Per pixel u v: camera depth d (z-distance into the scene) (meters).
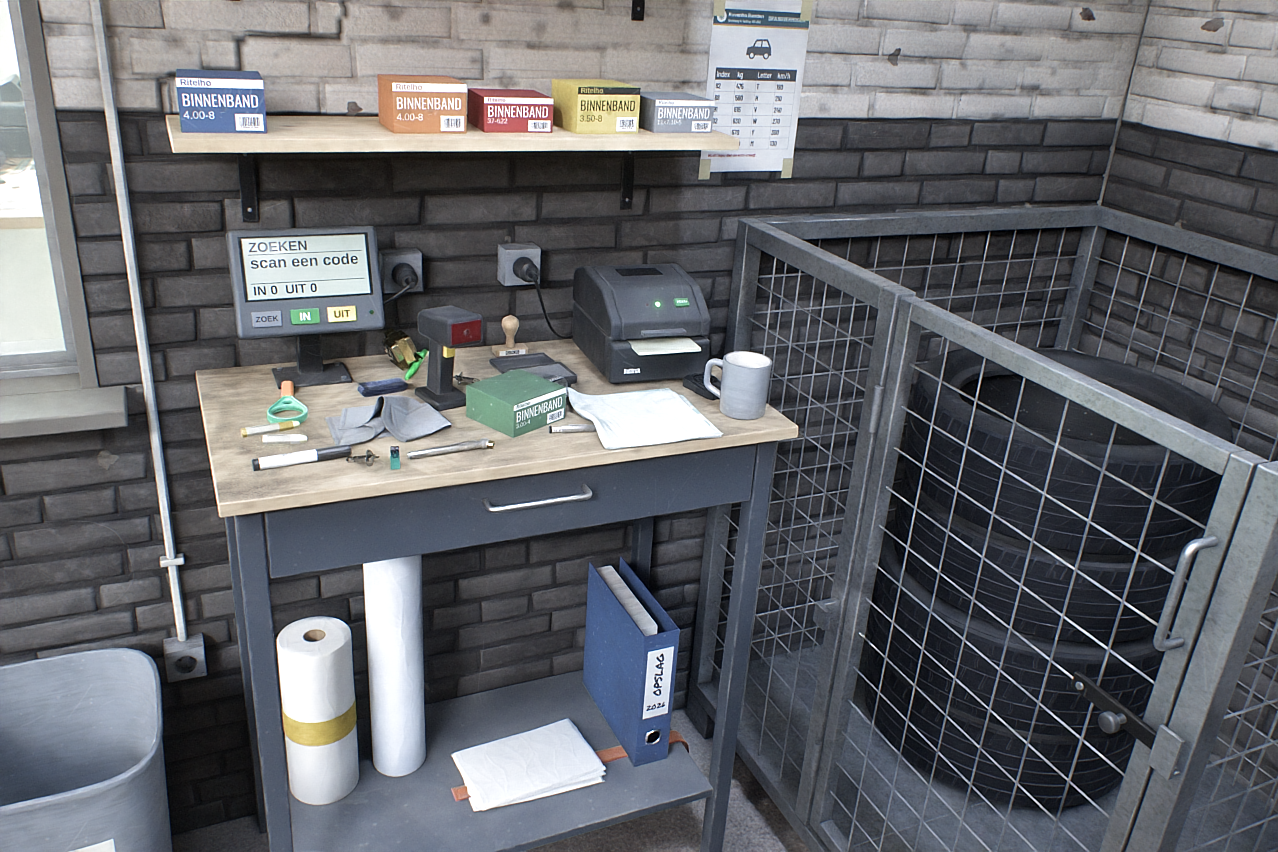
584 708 2.250
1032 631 2.026
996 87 2.249
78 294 1.654
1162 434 1.241
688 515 2.372
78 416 1.623
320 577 2.041
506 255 1.881
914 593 2.181
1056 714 2.059
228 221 1.707
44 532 1.781
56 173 1.575
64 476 1.757
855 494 1.821
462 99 1.611
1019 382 2.449
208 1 1.570
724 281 2.154
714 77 1.962
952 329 1.554
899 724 2.294
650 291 1.838
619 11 1.841
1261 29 2.106
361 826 1.907
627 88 1.718
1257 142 2.139
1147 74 2.358
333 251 1.675
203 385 1.708
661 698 2.049
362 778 2.016
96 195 1.612
